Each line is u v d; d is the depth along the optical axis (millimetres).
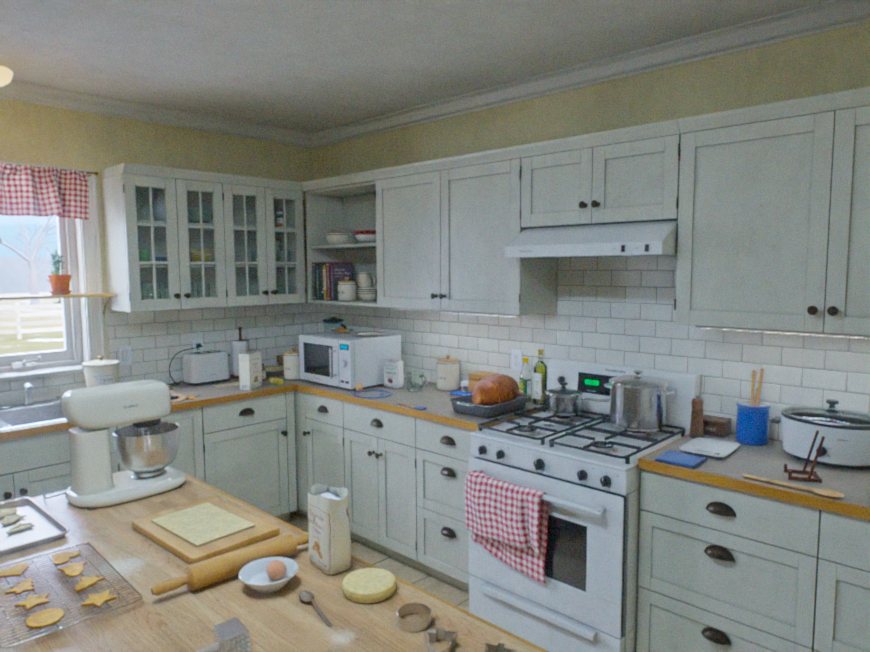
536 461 2557
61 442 3012
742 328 2416
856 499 1944
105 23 2487
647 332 2960
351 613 1319
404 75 3182
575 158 2789
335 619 1296
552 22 2503
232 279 3890
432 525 3211
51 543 1664
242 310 4310
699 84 2721
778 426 2600
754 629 2145
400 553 3387
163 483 2032
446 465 3100
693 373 2792
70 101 3448
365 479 3561
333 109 3855
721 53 2644
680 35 2652
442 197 3353
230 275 3879
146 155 3794
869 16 2279
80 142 3532
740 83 2607
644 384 2650
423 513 3240
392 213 3642
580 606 2480
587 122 3101
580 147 2766
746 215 2327
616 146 2651
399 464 3352
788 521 2047
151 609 1338
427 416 3140
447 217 3339
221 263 3831
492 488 2650
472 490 2732
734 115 2303
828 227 2144
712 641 2220
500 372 3585
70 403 1885
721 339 2730
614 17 2457
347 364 3691
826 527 1972
